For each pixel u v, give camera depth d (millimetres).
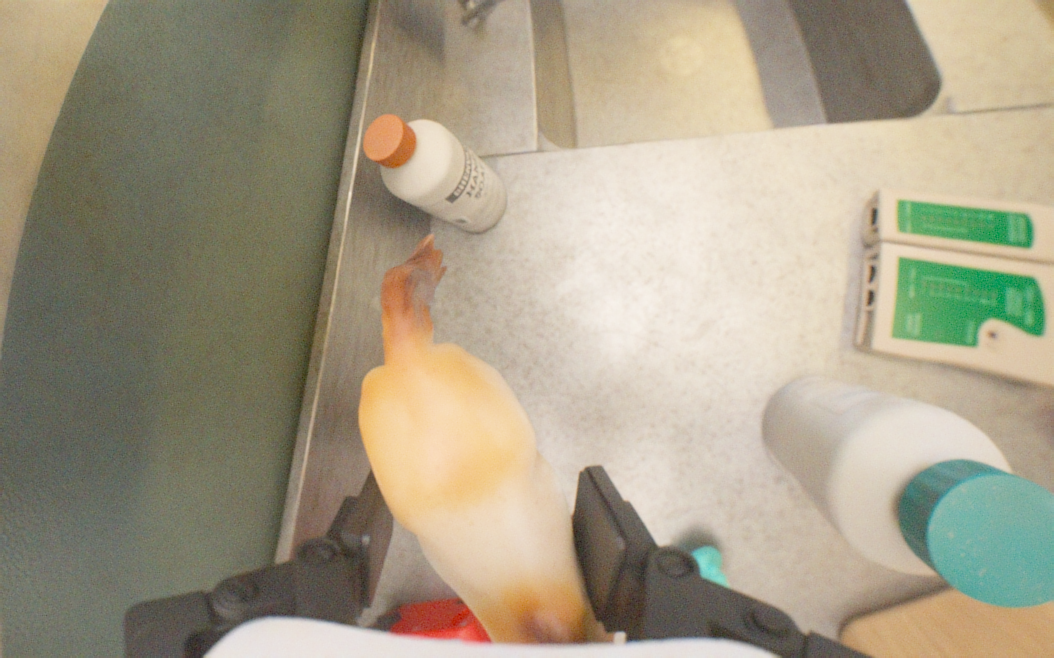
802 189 148
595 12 453
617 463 193
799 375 127
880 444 51
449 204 265
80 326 169
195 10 219
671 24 368
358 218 291
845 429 66
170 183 209
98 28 176
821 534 87
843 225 125
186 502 198
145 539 175
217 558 207
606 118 420
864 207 114
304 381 274
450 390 97
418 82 361
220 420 222
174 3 208
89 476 160
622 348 217
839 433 68
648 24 392
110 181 184
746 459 135
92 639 136
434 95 383
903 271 86
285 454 257
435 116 381
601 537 66
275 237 261
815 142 143
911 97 106
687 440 166
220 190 232
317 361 264
